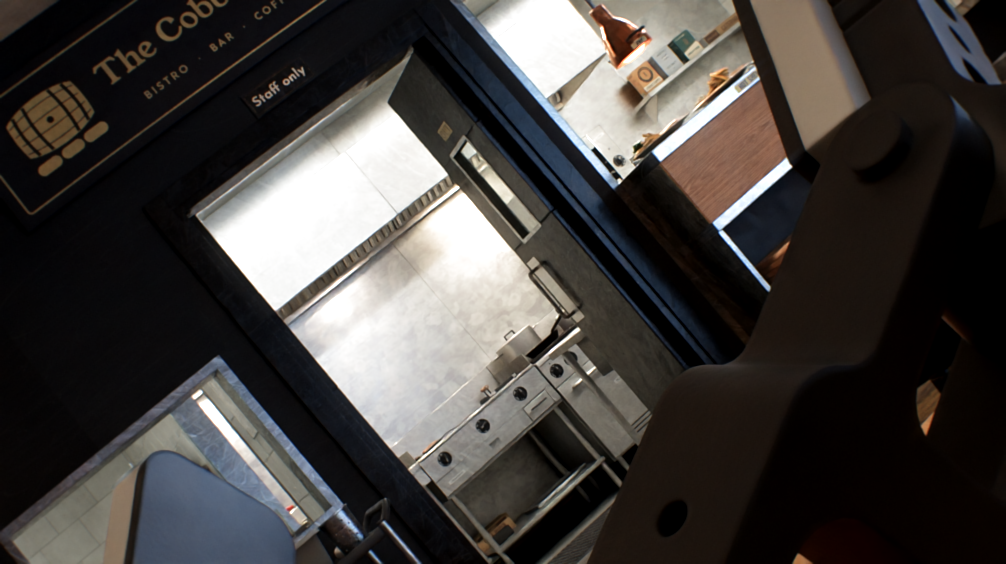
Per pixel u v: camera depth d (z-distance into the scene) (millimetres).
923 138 106
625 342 6057
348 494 5324
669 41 11028
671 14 11086
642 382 6172
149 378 5249
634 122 10804
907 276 100
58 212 5303
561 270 6086
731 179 5579
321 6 5705
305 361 5393
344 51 5706
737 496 93
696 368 105
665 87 10754
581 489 9987
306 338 9876
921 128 106
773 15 130
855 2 130
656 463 100
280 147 5652
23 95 5348
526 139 5783
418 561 4766
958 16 138
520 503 9962
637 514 99
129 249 5336
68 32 5464
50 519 9216
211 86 5528
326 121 9145
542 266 6198
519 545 9873
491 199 6186
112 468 9386
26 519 5028
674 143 5552
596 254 5829
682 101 10937
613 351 6196
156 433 7929
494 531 9514
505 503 9938
